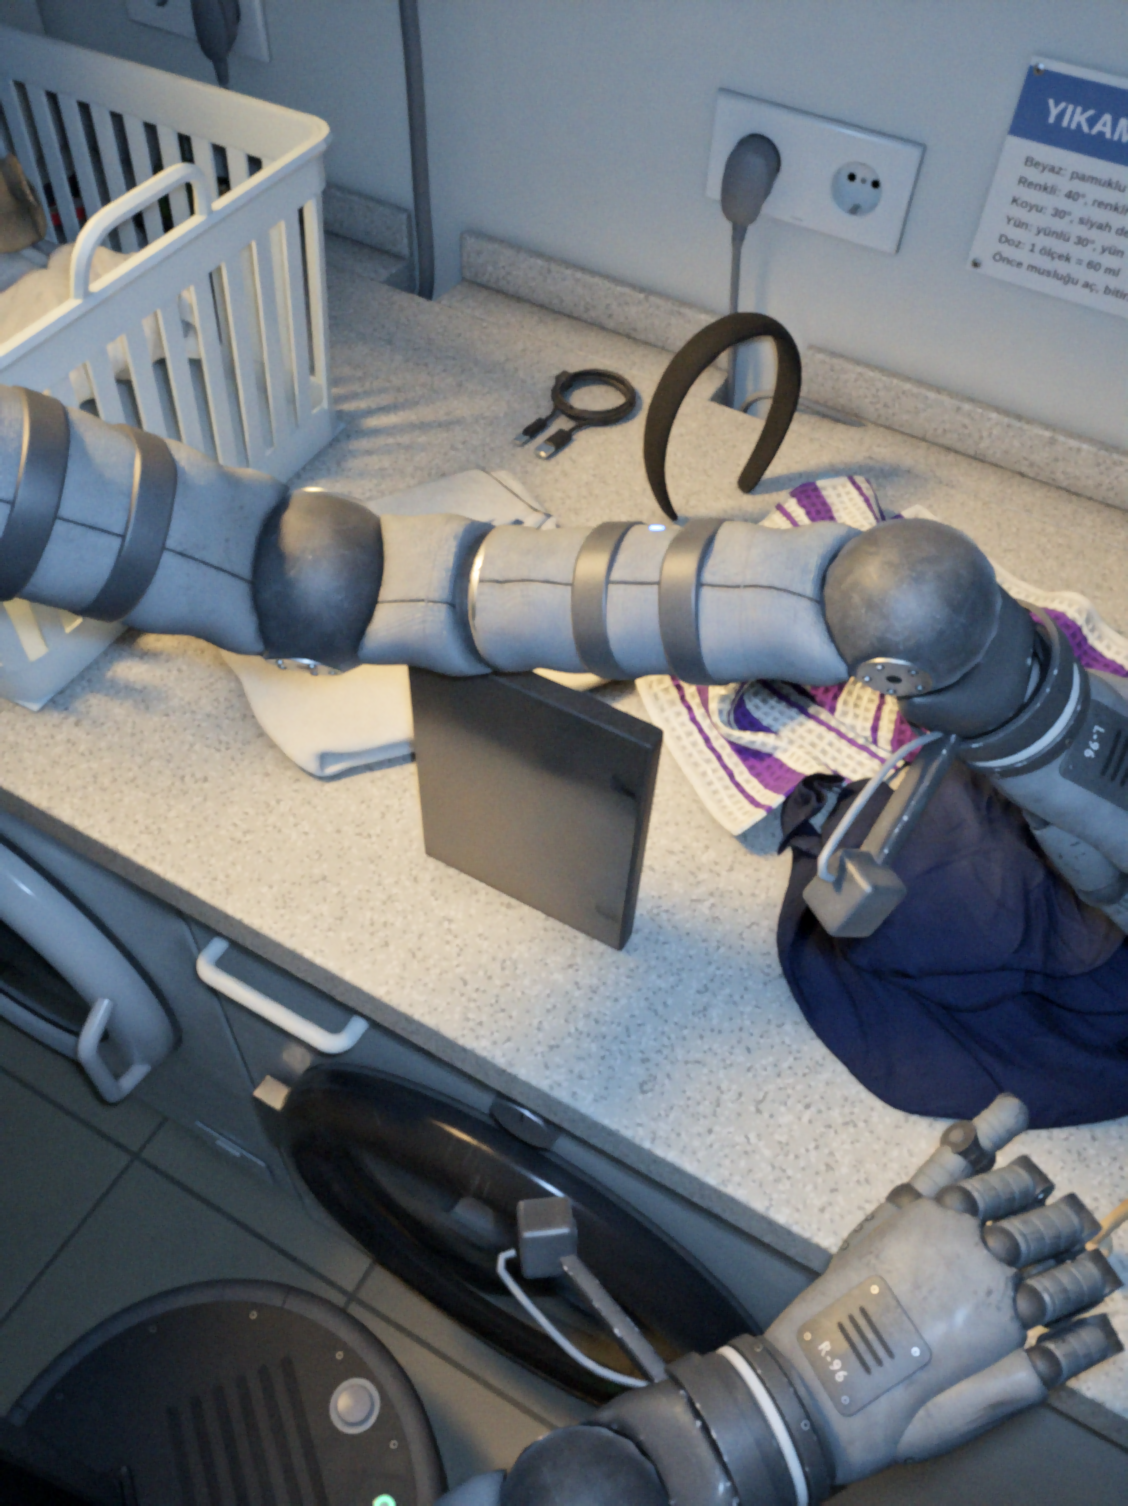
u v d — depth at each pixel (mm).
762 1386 433
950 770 674
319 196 829
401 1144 876
